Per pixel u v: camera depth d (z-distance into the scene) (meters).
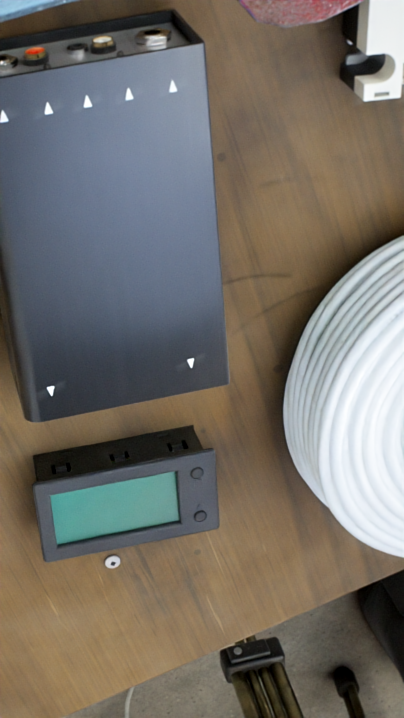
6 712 0.725
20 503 0.657
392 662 2.040
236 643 1.678
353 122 0.588
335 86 0.578
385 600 1.858
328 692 2.046
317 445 0.612
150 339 0.566
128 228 0.538
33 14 0.538
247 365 0.642
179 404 0.646
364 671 2.038
